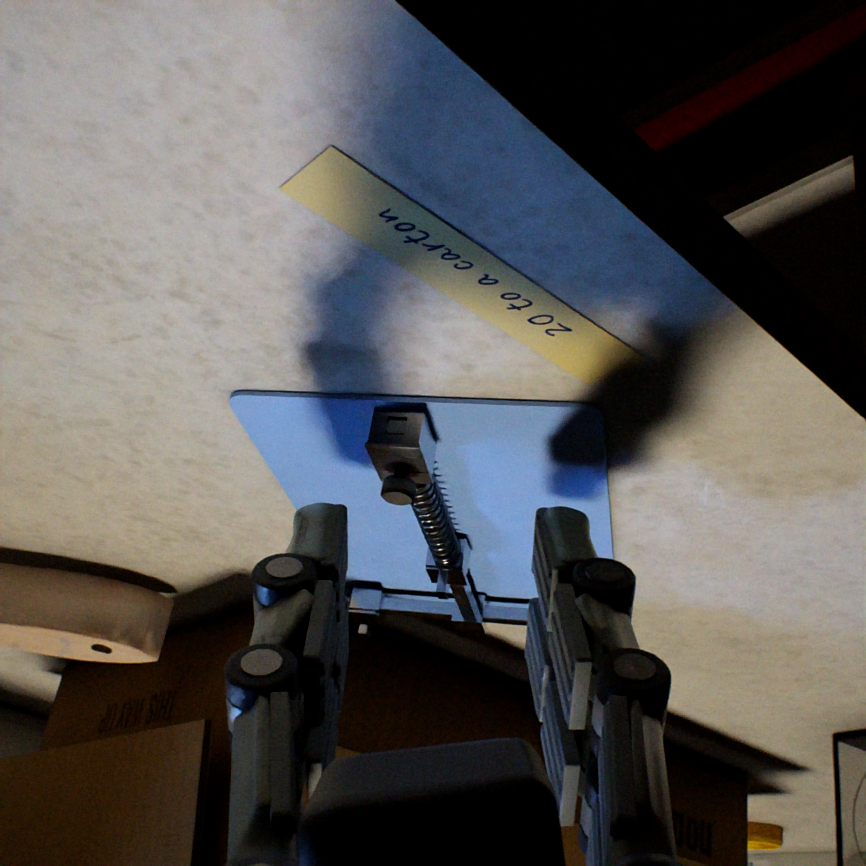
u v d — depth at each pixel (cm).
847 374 25.3
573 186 20.0
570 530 26.5
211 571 41.4
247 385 28.4
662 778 19.9
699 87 114.3
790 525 30.9
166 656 48.2
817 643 38.7
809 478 28.3
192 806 37.9
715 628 38.9
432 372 26.4
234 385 28.5
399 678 44.4
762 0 85.5
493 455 29.4
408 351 25.8
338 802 9.7
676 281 22.0
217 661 44.2
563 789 23.7
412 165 20.2
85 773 45.6
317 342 26.0
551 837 9.5
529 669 28.5
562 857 9.6
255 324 25.7
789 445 27.0
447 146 19.6
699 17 87.7
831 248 128.3
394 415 27.7
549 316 23.6
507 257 22.1
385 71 18.2
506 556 35.5
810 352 24.1
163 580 43.2
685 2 86.7
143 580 43.6
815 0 104.1
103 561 42.3
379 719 43.2
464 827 9.5
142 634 42.3
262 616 23.9
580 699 22.6
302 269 23.5
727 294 22.2
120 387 29.5
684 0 86.5
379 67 18.2
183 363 27.8
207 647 45.4
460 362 25.9
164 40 18.4
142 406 30.3
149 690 48.0
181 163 21.1
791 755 52.4
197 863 37.2
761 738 50.6
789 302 24.1
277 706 20.6
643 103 117.4
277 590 24.0
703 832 53.8
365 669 43.4
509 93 18.4
